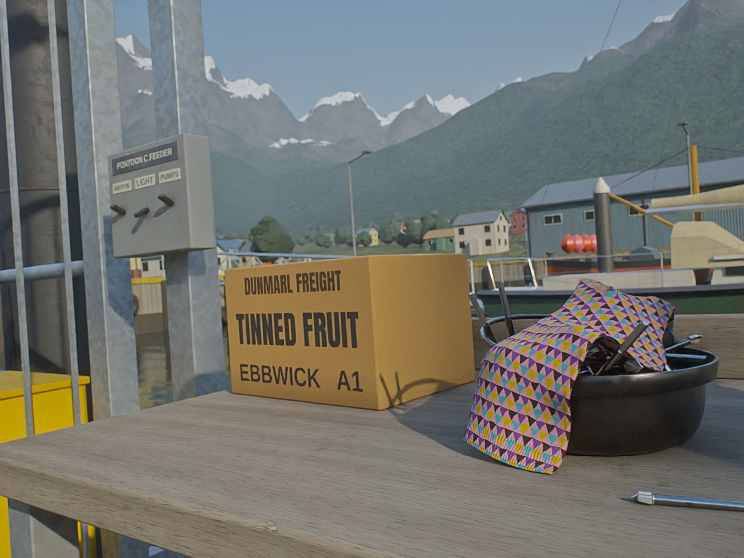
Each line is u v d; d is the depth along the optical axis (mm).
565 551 339
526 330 535
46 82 2438
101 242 1508
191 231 1184
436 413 693
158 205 1235
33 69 2419
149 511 476
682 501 387
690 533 351
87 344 2493
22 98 2412
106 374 1509
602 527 366
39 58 2429
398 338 754
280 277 824
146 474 532
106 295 1511
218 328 1338
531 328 535
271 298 838
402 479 476
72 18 1537
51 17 1472
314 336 787
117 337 1529
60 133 1474
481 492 437
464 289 869
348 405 754
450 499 427
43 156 2426
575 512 391
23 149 2411
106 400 1513
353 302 741
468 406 718
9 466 608
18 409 1463
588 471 467
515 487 443
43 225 2420
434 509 411
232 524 422
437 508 413
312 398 794
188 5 1318
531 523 379
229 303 899
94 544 1600
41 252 2417
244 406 805
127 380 1544
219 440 634
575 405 487
